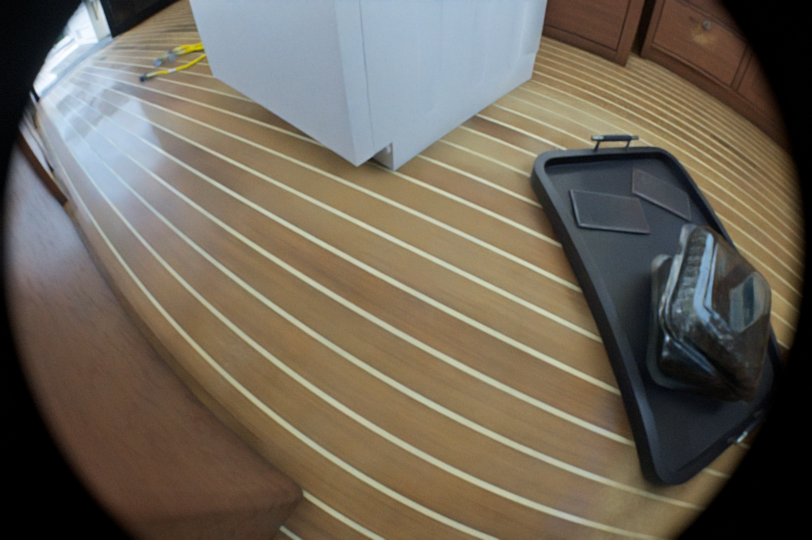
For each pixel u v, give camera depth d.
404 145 0.612
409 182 0.621
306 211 0.590
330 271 0.523
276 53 0.492
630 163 0.636
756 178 0.658
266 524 0.260
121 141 0.781
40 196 0.408
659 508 0.286
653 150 0.631
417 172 0.634
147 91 0.952
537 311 0.478
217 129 0.750
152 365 0.356
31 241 0.229
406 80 0.509
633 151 0.625
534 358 0.439
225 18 0.531
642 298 0.464
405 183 0.620
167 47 1.223
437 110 0.621
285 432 0.390
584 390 0.407
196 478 0.176
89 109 0.982
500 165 0.643
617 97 0.816
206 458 0.228
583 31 0.942
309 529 0.316
